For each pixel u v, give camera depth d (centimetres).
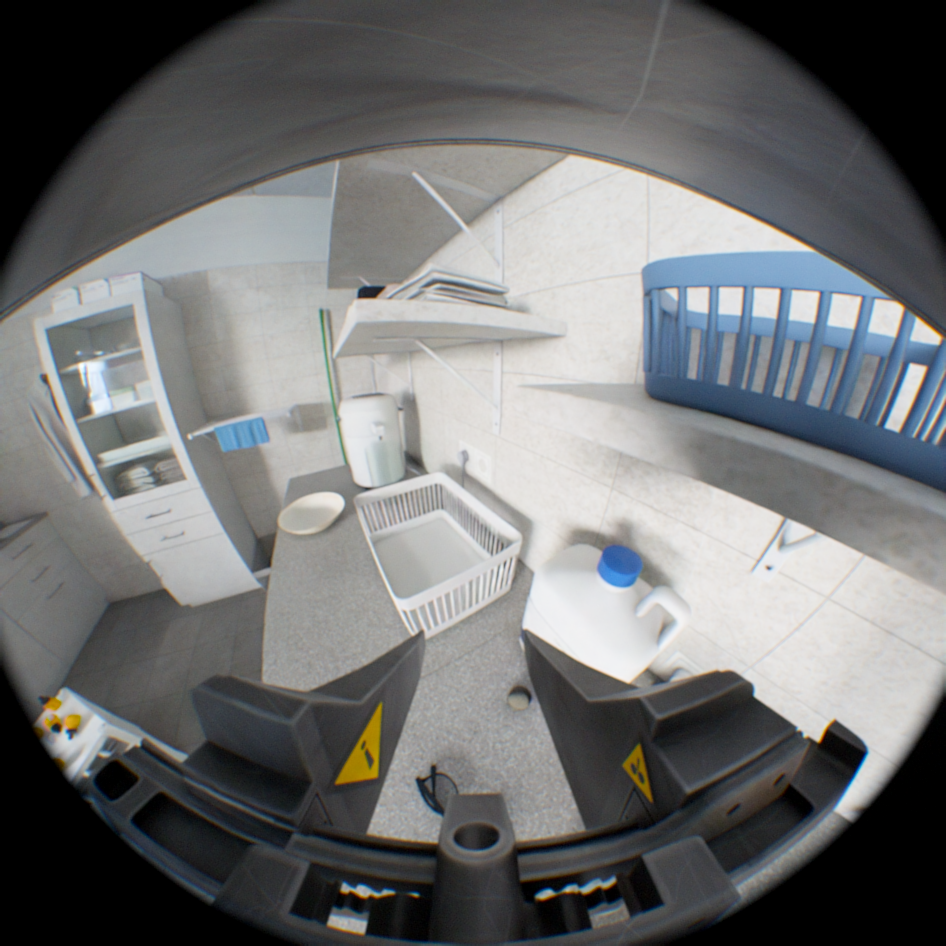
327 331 133.6
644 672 31.5
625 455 31.3
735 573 20.4
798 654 13.3
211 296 86.1
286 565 53.7
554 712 5.9
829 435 5.4
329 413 154.1
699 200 13.7
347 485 94.8
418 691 31.4
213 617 103.0
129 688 46.6
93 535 70.2
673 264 8.5
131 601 88.9
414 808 16.2
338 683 5.0
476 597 49.3
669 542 27.7
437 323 24.1
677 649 27.4
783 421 7.0
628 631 20.7
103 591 75.2
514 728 26.3
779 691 14.2
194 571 98.1
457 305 23.7
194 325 86.3
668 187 15.2
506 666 35.7
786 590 15.4
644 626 20.9
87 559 67.5
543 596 28.9
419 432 104.9
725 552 21.4
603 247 24.4
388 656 7.0
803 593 13.8
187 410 87.6
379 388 161.5
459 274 26.2
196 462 91.4
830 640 10.7
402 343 49.1
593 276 27.2
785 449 5.3
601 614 22.8
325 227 105.2
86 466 50.3
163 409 71.3
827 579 11.8
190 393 91.1
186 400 87.1
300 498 84.4
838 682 8.9
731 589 20.8
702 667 23.8
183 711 52.3
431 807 16.3
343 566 55.9
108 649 55.3
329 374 140.3
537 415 14.7
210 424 104.4
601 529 37.5
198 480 90.8
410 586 51.5
